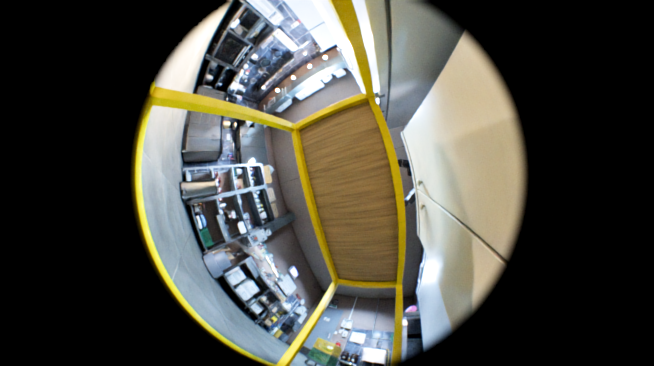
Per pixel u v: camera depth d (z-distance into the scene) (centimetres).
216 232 145.3
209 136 133.0
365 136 46.7
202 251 95.2
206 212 138.6
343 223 55.0
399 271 39.8
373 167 46.7
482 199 7.1
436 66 21.4
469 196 10.5
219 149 153.8
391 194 44.3
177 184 58.2
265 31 89.0
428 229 33.5
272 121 42.8
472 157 8.9
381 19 9.6
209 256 80.7
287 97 253.3
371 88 34.0
